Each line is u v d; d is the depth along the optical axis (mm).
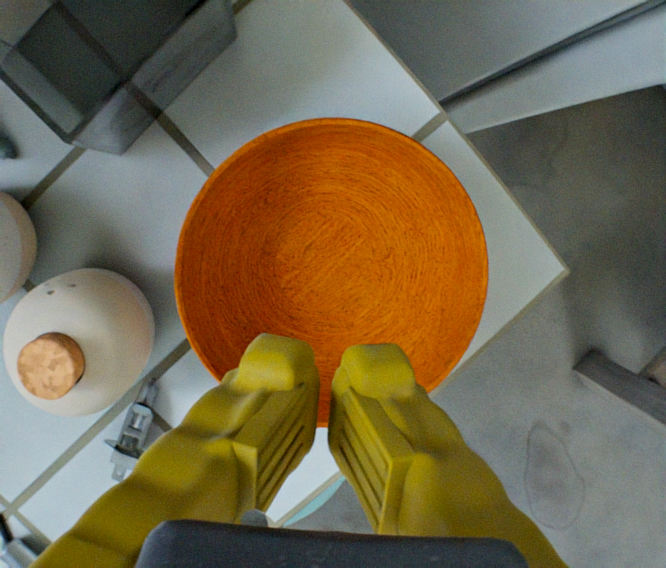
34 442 278
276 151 232
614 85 344
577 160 1153
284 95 264
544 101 443
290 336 267
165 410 282
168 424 283
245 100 263
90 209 264
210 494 106
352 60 265
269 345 140
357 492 131
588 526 1299
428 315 259
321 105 267
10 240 219
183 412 283
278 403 130
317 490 296
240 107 263
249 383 137
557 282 291
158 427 283
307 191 258
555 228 1171
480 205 281
